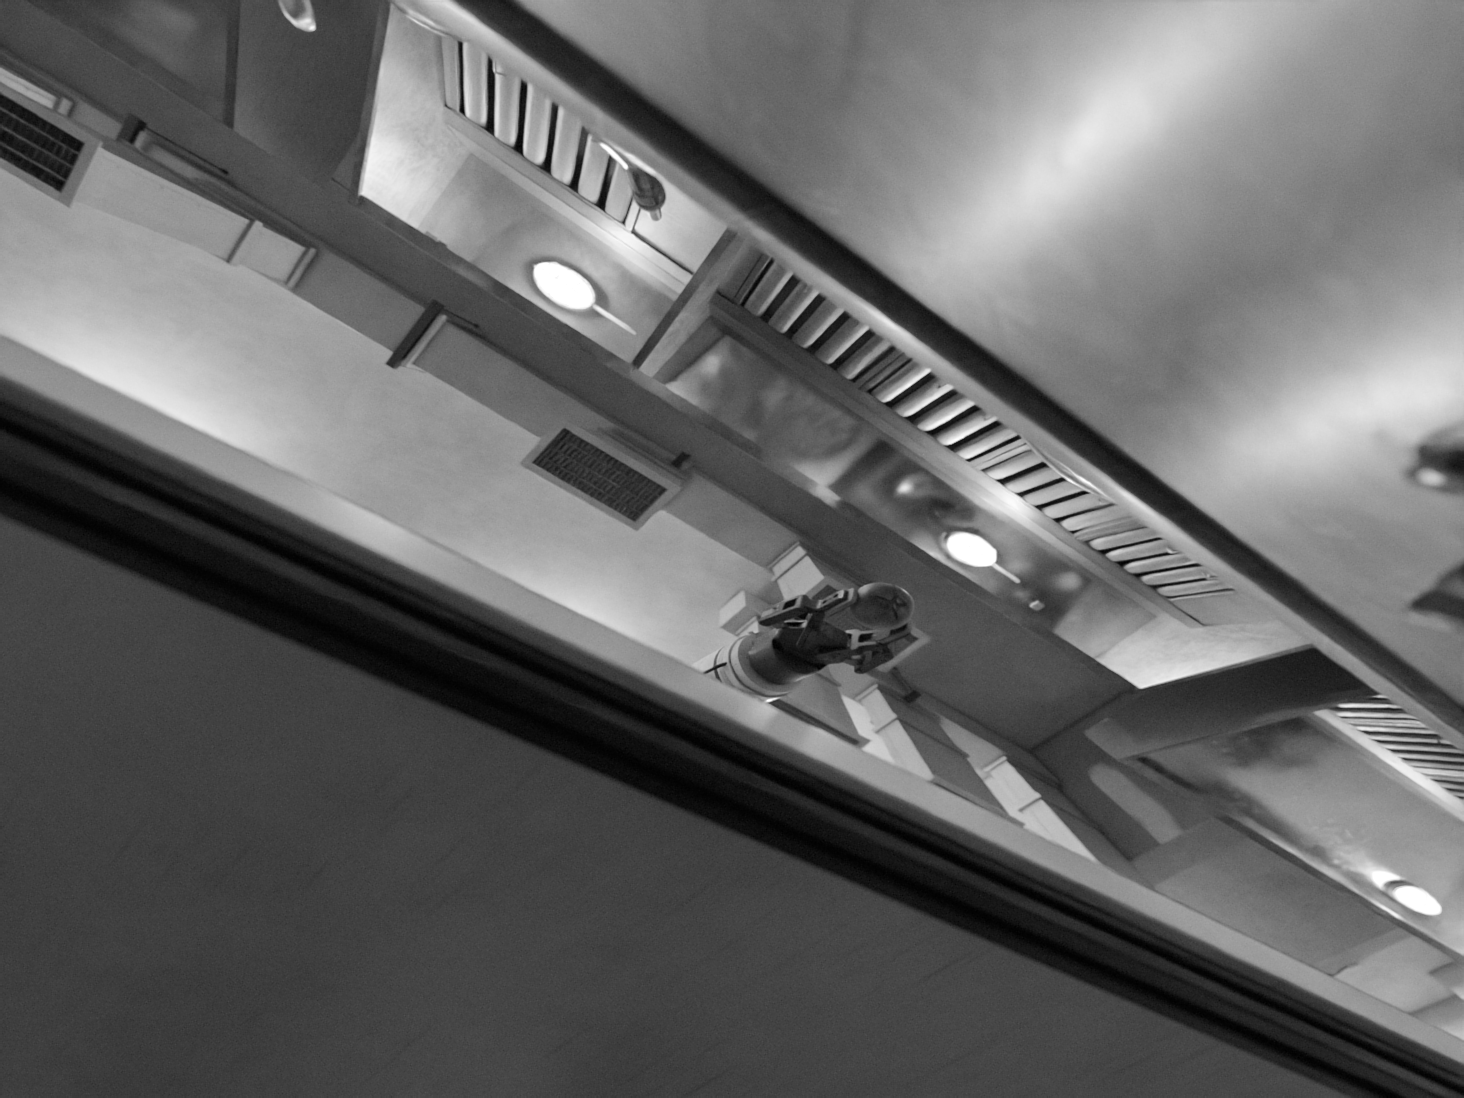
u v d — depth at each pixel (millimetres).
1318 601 272
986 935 231
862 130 147
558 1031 311
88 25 1134
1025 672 3314
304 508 203
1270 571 271
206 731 234
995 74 109
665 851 257
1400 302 105
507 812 249
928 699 3222
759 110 165
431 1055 321
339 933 281
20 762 241
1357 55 75
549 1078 329
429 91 1209
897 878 225
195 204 1735
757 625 2697
